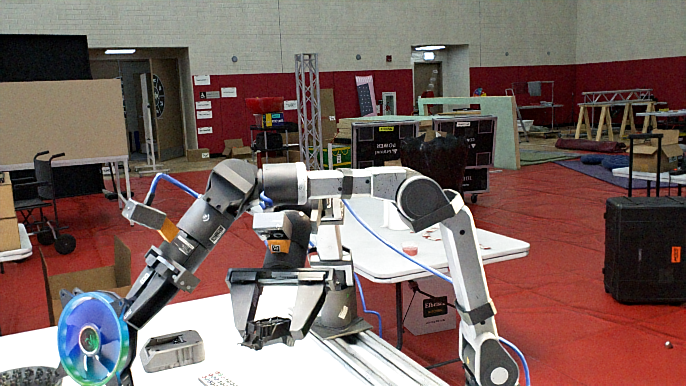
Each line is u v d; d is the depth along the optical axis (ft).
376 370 3.869
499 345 2.818
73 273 12.164
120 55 46.083
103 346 2.495
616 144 38.243
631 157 12.833
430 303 11.463
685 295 12.176
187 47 45.301
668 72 53.149
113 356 2.485
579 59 61.944
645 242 12.125
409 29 53.134
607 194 24.636
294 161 33.997
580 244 17.308
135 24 43.132
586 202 23.216
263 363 4.271
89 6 41.678
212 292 14.537
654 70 54.334
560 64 61.456
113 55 45.864
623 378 9.462
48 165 18.460
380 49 52.108
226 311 5.338
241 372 4.147
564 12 60.829
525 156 37.020
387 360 4.138
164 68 45.991
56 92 20.850
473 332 2.870
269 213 2.553
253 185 2.592
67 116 21.093
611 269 12.637
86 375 2.596
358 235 9.414
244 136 47.508
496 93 58.037
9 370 3.683
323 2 49.254
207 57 45.669
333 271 2.631
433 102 37.318
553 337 11.097
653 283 12.224
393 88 52.933
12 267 17.614
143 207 2.434
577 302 12.793
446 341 11.135
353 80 51.114
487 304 2.841
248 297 2.608
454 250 2.793
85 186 31.037
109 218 24.353
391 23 52.268
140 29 43.322
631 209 12.052
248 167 2.609
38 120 20.719
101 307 2.536
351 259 4.375
